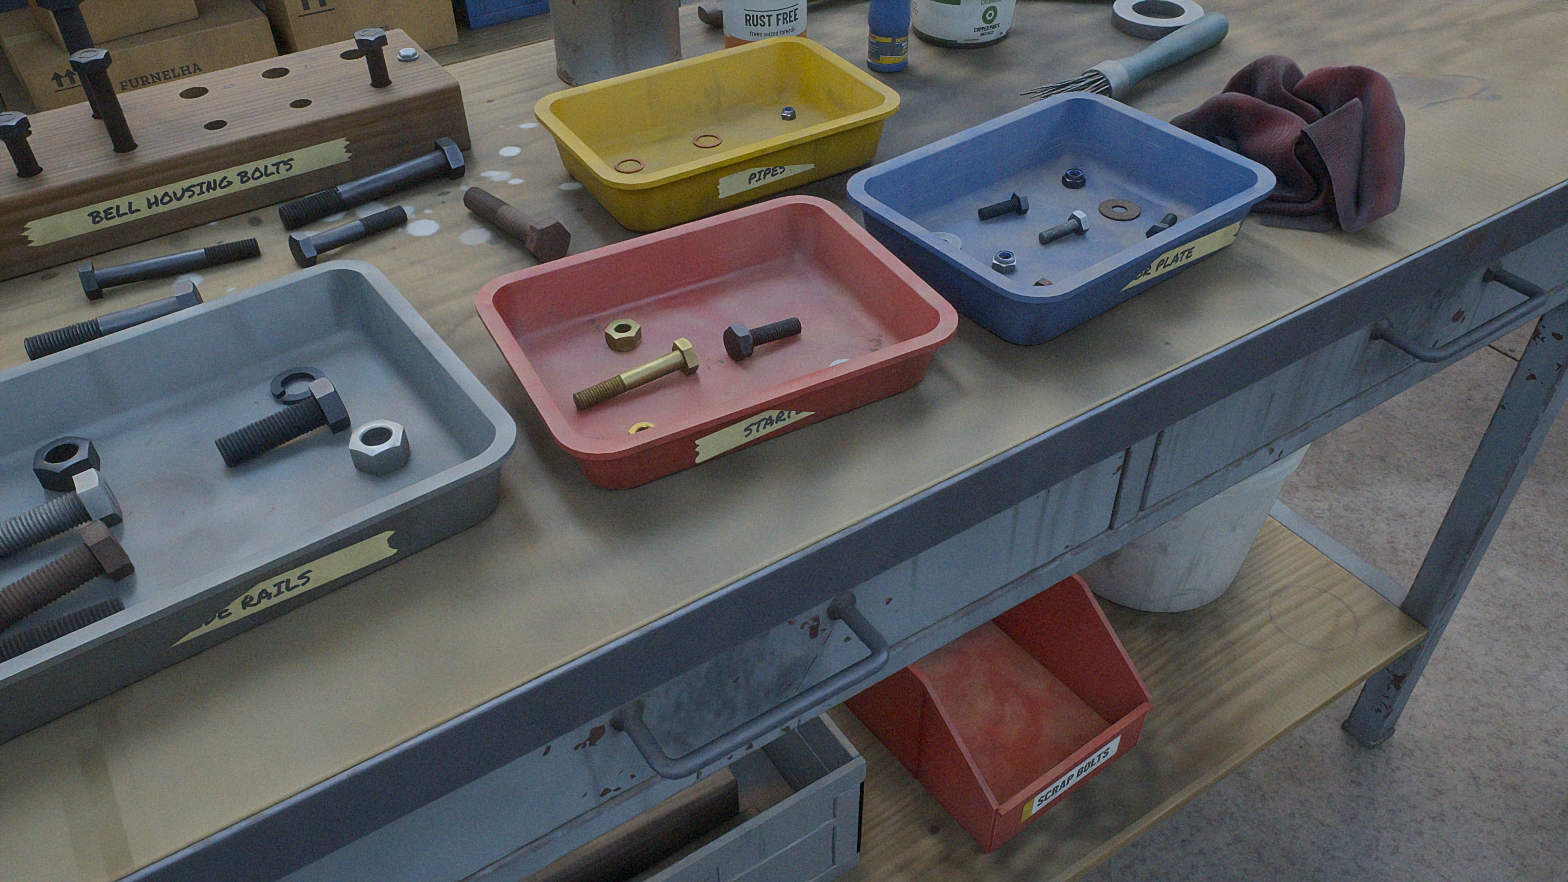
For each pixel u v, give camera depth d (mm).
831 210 692
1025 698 1260
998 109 876
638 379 619
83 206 723
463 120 827
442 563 540
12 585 508
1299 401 830
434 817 560
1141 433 651
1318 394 841
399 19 2554
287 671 495
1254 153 762
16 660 444
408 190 800
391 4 2528
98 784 456
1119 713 1212
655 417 610
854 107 826
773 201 701
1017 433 602
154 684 491
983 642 1318
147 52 2353
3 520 560
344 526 495
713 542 547
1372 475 1841
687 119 853
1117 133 778
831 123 765
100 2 2312
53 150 743
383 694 485
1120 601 1354
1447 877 1341
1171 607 1342
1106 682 1209
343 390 631
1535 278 945
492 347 664
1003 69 928
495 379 642
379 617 517
